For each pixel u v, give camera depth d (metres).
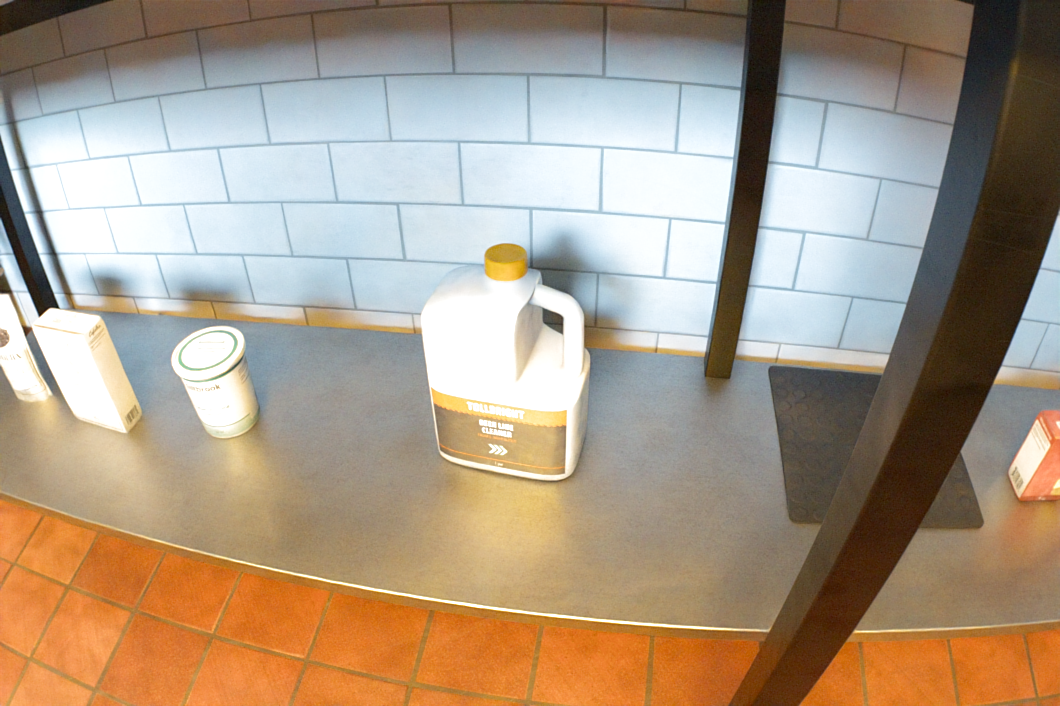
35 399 1.005
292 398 1.008
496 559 0.785
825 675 0.832
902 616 0.683
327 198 1.044
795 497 0.832
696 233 0.984
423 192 1.014
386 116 0.945
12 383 0.977
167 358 1.092
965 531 0.766
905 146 0.832
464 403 0.822
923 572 0.726
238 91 0.943
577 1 0.803
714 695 0.828
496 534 0.813
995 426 0.911
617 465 0.894
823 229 0.940
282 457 0.914
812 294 1.011
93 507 0.831
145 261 1.181
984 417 0.928
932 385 0.258
